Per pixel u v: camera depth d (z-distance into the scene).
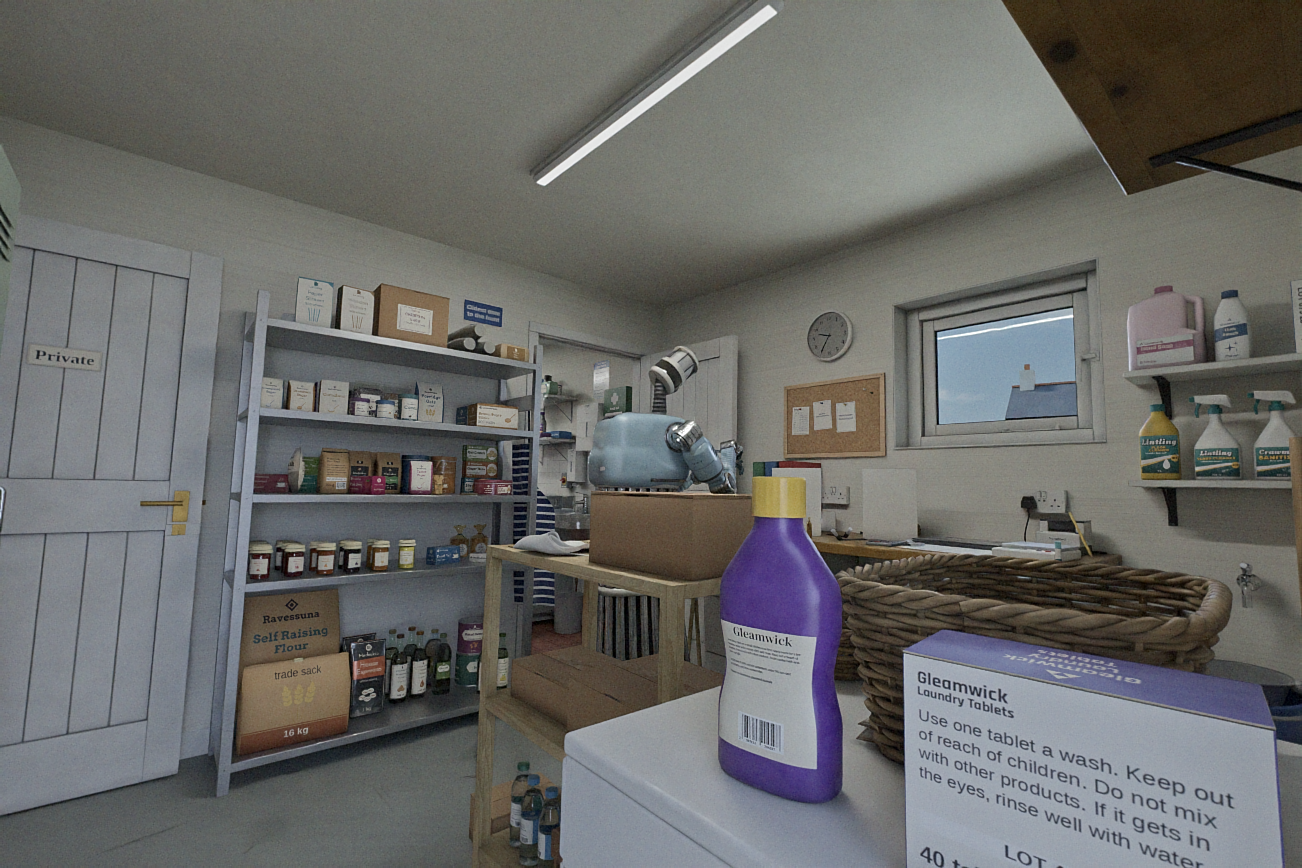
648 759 0.539
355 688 2.435
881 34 1.574
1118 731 0.306
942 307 2.708
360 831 1.810
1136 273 2.067
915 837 0.370
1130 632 0.402
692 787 0.491
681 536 1.161
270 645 2.293
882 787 0.498
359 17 1.557
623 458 2.172
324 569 2.279
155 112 1.986
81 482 1.994
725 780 0.504
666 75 1.688
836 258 3.012
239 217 2.459
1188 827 0.285
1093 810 0.311
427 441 2.930
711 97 1.844
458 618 2.988
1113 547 2.060
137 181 2.249
